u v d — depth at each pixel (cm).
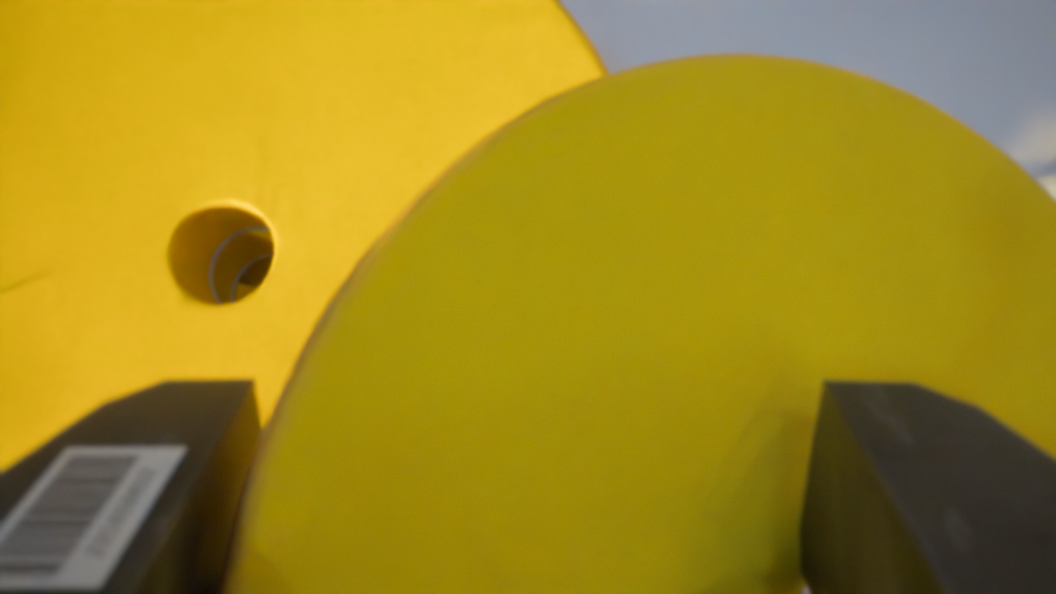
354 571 8.6
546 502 9.5
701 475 10.3
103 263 15.2
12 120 15.6
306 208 15.2
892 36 23.9
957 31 23.9
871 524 8.4
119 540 7.4
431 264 9.4
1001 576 7.0
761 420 10.7
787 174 11.5
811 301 11.3
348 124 15.5
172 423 9.1
